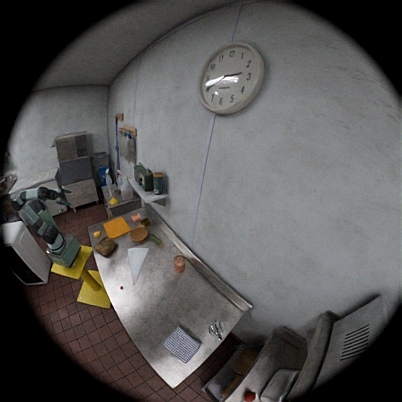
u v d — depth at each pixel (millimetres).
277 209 489
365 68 136
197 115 617
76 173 1862
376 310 183
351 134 254
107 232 1041
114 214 1421
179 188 909
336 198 334
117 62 939
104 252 846
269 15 216
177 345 484
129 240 1067
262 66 331
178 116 714
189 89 596
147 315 625
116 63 960
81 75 1026
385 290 212
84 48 444
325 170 339
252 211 570
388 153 187
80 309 889
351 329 230
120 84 1353
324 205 366
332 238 366
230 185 611
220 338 531
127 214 1331
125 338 864
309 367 211
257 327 785
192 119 648
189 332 600
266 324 708
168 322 624
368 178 251
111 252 912
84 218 2041
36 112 979
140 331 530
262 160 475
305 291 474
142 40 597
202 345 545
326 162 330
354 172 278
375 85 141
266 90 375
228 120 516
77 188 1928
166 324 611
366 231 278
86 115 1896
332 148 306
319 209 381
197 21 389
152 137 993
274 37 264
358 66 149
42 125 1222
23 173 1196
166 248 1105
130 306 636
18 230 578
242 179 559
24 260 571
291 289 524
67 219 1858
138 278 814
